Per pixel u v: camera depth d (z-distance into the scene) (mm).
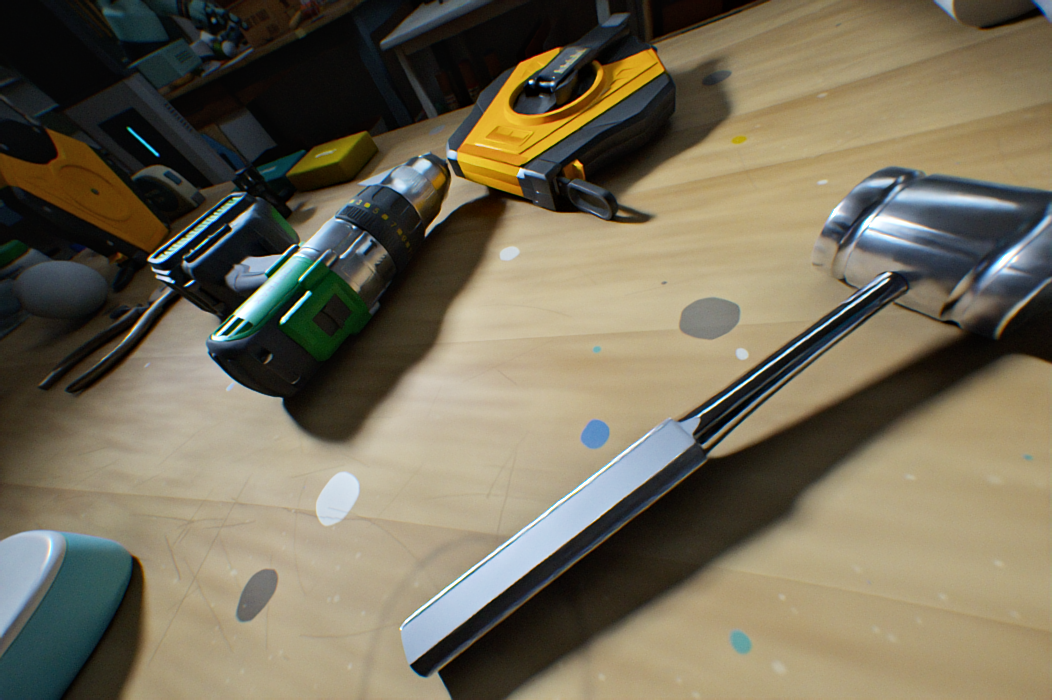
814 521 125
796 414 146
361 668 148
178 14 1786
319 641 160
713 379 165
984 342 139
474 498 172
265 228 349
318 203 476
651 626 124
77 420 354
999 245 120
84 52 1401
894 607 109
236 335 224
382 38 2327
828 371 151
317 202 480
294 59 1918
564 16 1876
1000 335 129
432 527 171
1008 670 98
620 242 237
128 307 477
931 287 132
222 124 3148
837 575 116
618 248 234
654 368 178
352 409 235
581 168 263
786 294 176
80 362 434
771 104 264
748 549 127
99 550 210
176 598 199
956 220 127
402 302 283
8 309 613
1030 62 205
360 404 235
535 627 135
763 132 250
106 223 548
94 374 387
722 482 141
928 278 132
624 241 236
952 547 112
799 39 297
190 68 1628
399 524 178
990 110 196
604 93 288
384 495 190
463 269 280
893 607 109
